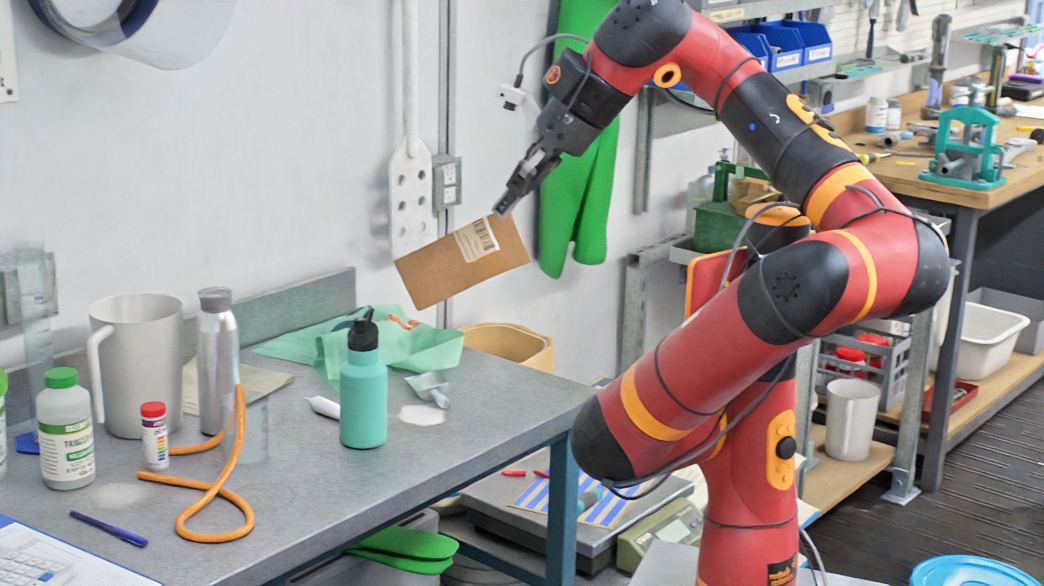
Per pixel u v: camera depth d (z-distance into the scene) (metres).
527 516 2.604
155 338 2.045
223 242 2.415
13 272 2.031
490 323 3.011
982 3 4.909
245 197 2.432
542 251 3.103
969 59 5.000
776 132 1.623
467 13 2.787
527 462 2.829
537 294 3.198
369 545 2.402
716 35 1.696
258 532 1.825
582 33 2.935
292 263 2.558
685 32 1.627
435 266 1.799
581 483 2.738
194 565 1.739
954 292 3.730
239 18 2.333
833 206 1.561
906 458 3.829
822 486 3.639
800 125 1.616
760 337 1.456
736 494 1.794
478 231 1.770
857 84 4.304
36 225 2.113
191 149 2.315
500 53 2.898
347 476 1.992
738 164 3.283
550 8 2.998
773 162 1.624
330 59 2.519
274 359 2.425
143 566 1.733
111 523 1.838
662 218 3.561
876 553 3.566
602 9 2.949
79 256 2.187
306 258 2.584
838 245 1.425
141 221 2.267
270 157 2.457
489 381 2.354
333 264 2.644
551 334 3.280
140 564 1.738
